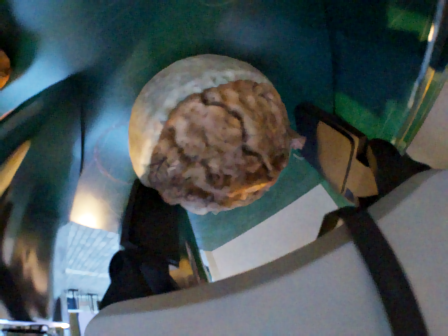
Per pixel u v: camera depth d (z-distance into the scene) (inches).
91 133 2.90
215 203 2.35
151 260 2.09
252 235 15.44
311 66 3.51
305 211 13.72
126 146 3.77
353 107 4.26
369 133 4.28
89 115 2.53
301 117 2.47
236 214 9.89
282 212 14.78
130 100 2.85
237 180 2.04
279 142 2.04
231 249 15.95
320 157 2.52
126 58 2.01
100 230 62.92
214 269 16.03
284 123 2.11
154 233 2.36
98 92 2.26
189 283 5.08
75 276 91.13
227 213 9.33
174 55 2.43
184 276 5.23
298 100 4.61
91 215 5.00
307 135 2.61
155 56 2.27
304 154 3.12
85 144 3.01
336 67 3.53
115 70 2.10
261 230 15.18
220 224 10.17
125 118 3.14
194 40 2.28
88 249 70.35
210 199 2.26
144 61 2.26
